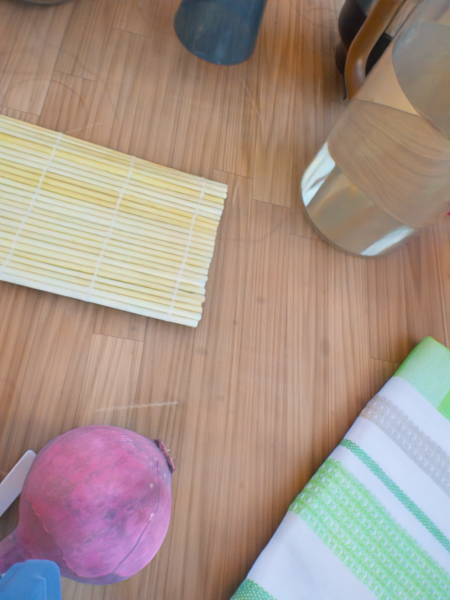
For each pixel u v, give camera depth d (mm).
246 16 462
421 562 304
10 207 323
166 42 423
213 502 299
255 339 345
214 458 309
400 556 301
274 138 417
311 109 441
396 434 329
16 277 306
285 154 414
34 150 343
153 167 362
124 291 320
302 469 321
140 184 354
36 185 335
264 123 420
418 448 328
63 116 369
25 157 339
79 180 344
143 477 231
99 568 220
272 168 405
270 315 356
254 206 387
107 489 220
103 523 216
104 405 303
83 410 298
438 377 353
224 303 349
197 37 435
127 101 390
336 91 457
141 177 355
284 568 278
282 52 457
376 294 387
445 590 300
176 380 320
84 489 218
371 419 331
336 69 468
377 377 360
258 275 365
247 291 358
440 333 390
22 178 335
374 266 396
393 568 297
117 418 302
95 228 334
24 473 274
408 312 389
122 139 376
